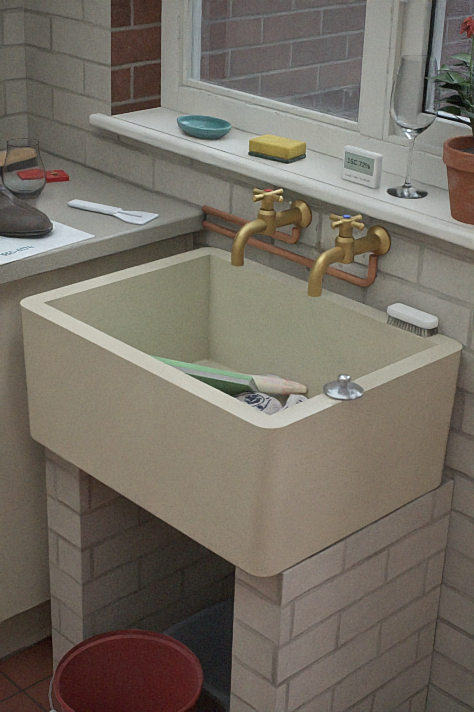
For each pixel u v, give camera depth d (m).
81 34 2.504
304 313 2.169
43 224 2.166
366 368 2.092
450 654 2.202
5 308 2.141
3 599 2.364
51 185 2.473
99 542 2.250
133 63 2.499
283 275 2.221
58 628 2.362
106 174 2.567
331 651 1.979
